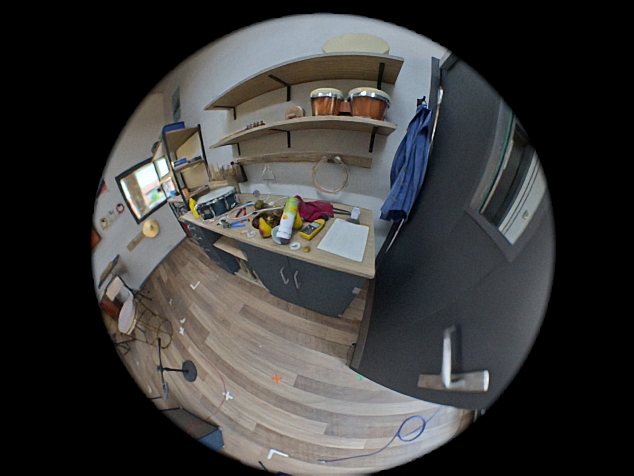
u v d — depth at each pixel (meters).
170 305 0.816
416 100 0.281
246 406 0.374
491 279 0.110
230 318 0.971
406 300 0.479
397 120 0.421
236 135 0.488
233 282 1.291
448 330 0.151
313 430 0.296
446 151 0.295
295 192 0.980
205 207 0.629
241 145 0.759
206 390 0.340
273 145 0.731
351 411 0.439
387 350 0.425
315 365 0.768
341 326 1.041
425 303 0.337
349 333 0.990
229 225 0.615
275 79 0.282
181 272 1.232
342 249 0.545
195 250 1.611
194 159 0.774
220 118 0.556
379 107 0.304
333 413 0.433
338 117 0.363
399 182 0.566
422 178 0.495
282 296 1.054
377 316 0.752
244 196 1.041
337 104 0.358
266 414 0.362
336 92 0.304
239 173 0.886
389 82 0.253
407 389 0.174
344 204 0.917
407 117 0.383
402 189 0.573
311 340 0.934
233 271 1.242
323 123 0.444
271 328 0.979
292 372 0.704
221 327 0.876
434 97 0.208
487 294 0.110
